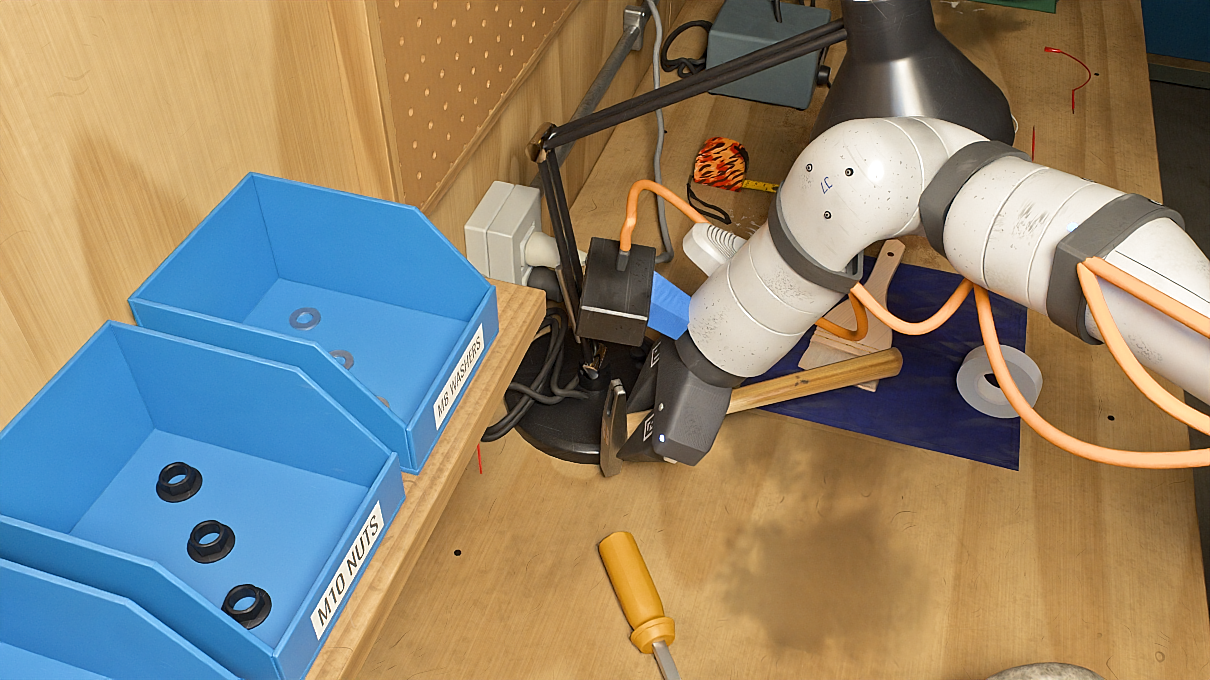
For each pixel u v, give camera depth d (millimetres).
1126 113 1371
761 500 914
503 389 557
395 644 810
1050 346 1058
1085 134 1334
